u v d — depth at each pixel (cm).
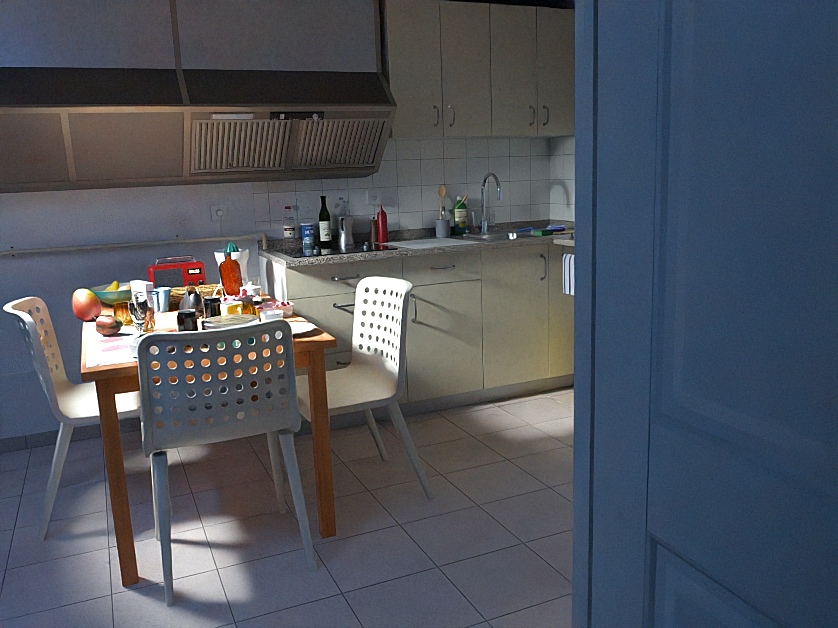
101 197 357.5
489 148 440.5
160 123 322.2
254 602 225.0
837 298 60.9
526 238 398.6
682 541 82.3
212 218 377.0
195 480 317.4
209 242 382.5
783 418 67.4
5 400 354.6
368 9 364.6
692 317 77.2
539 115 415.0
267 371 231.4
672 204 78.9
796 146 63.0
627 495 91.0
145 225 368.1
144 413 221.7
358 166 409.1
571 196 442.9
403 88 379.0
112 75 318.8
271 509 287.5
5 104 292.3
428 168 426.2
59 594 232.5
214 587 234.0
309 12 353.0
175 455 346.8
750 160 67.8
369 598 225.1
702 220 74.3
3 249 343.6
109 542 265.3
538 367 411.9
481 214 445.7
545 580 231.4
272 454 274.2
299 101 341.8
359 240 414.7
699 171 73.9
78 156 322.1
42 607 225.5
